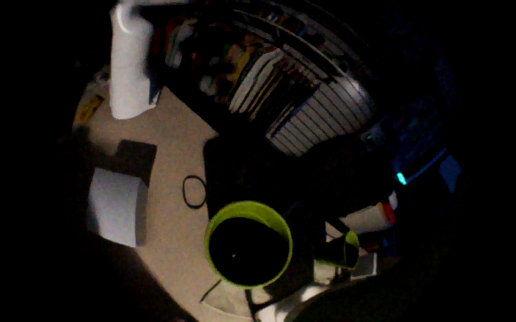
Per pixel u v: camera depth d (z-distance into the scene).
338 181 0.899
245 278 0.107
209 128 0.327
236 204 0.148
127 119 0.181
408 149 0.765
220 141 0.326
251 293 0.151
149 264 0.094
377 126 0.879
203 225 0.196
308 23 0.654
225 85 1.038
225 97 1.142
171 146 0.237
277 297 0.161
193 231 0.179
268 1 0.566
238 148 1.476
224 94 1.071
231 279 0.091
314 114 1.231
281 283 0.190
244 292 0.147
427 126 0.485
